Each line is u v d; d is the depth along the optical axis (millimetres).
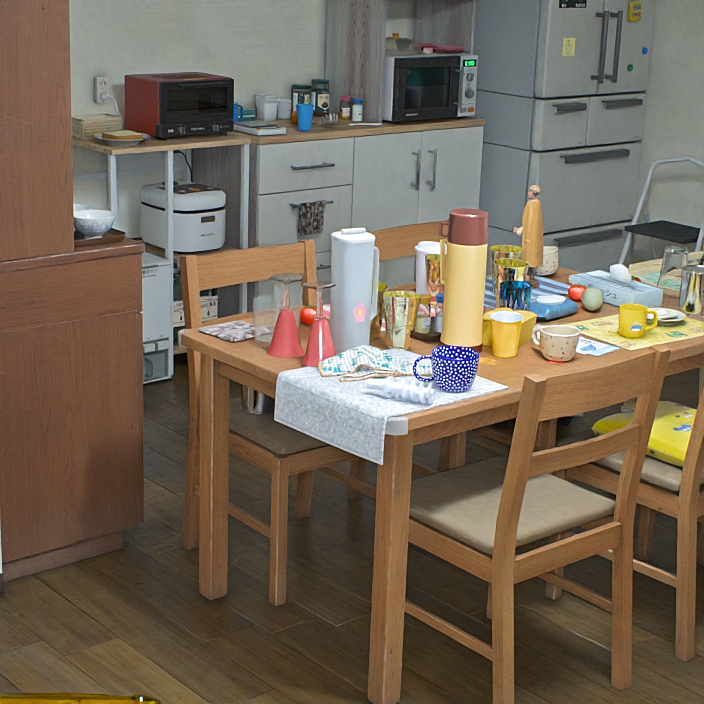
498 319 3415
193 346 3446
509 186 6180
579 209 6276
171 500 4279
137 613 3581
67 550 3825
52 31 3422
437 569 3888
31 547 3737
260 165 5425
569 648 3488
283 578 3635
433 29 6271
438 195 6079
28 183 3478
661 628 3606
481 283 3360
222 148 5584
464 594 3749
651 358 3064
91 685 3240
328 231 5726
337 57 6012
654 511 3958
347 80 5987
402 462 3028
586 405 2942
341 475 4006
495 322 3360
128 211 5629
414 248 4277
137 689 3231
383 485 3050
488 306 3825
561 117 6055
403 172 5915
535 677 3347
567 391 2901
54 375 3656
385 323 3403
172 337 5363
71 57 5307
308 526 4132
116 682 3257
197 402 3798
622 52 6211
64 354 3661
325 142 5605
